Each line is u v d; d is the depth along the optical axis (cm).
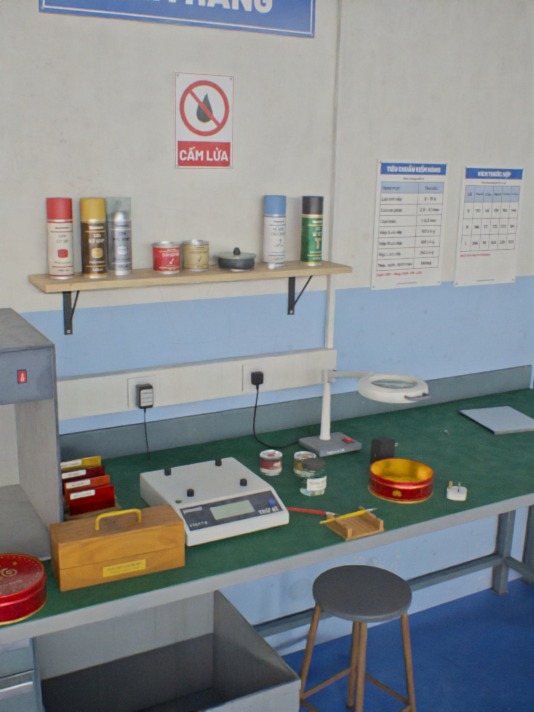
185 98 215.7
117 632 226.2
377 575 228.3
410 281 268.5
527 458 235.3
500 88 269.8
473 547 316.4
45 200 204.5
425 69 252.9
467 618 304.8
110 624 224.5
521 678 269.1
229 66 220.5
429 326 278.2
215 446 239.5
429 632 295.3
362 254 257.2
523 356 305.3
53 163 203.3
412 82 251.6
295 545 180.1
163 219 221.4
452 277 278.3
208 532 177.5
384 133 250.8
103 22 201.2
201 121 219.4
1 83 192.7
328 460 230.6
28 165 200.4
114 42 203.7
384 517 195.0
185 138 218.3
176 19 209.4
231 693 235.5
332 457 233.0
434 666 275.2
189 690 243.6
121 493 205.0
